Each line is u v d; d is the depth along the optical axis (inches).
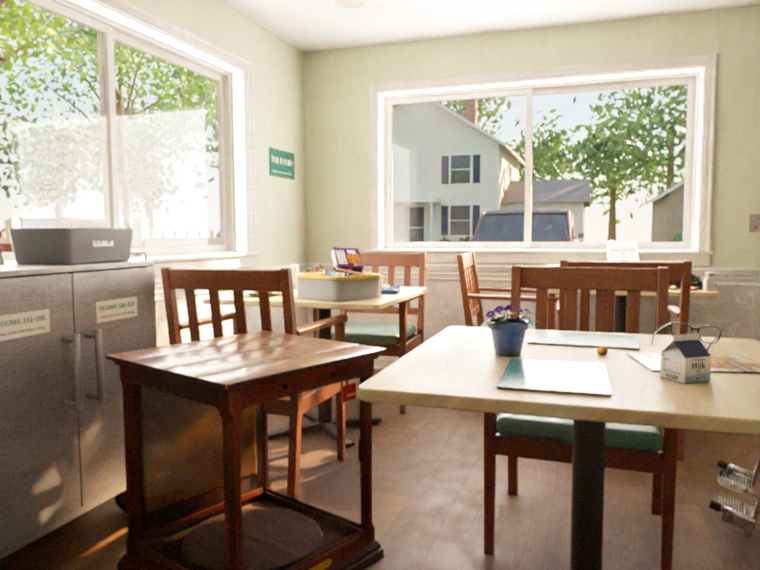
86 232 83.78
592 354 63.60
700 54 159.64
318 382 72.01
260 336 89.05
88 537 87.03
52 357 76.38
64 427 78.36
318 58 192.59
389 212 193.32
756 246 158.91
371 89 187.21
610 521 91.14
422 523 90.78
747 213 158.99
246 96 161.94
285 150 183.85
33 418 73.96
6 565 79.77
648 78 167.25
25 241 82.69
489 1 151.45
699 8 156.84
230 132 162.84
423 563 79.80
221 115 161.59
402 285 189.40
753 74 156.27
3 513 70.43
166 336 133.95
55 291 76.60
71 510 79.72
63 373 78.03
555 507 95.85
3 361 70.02
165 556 73.66
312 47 188.37
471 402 47.37
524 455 79.51
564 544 84.50
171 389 69.17
